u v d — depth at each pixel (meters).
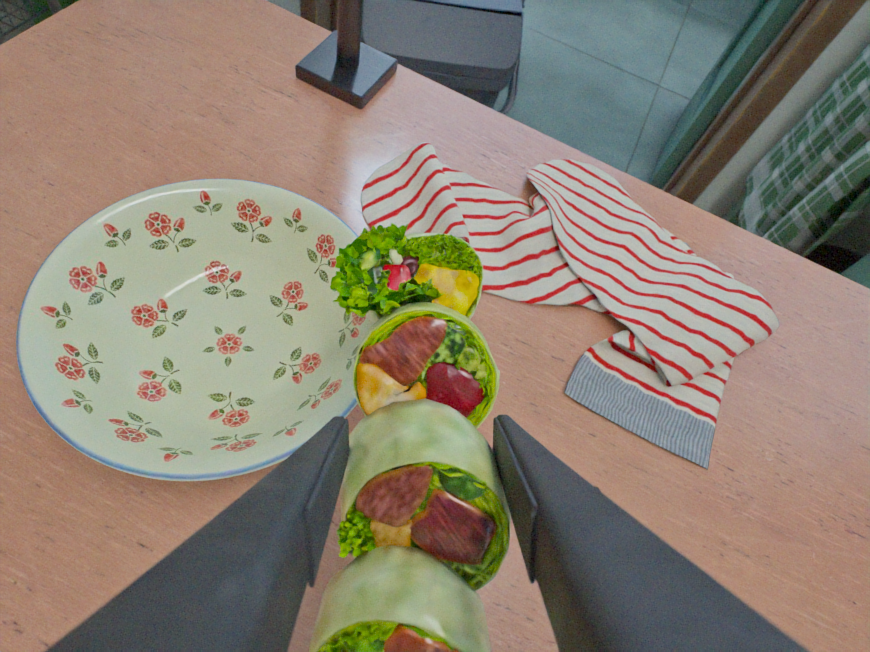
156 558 0.253
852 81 0.826
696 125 1.269
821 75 0.975
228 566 0.087
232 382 0.289
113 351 0.276
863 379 0.379
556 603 0.094
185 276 0.309
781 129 1.071
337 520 0.275
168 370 0.286
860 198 0.691
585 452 0.316
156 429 0.254
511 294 0.359
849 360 0.385
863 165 0.657
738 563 0.300
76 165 0.352
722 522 0.310
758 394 0.358
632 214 0.411
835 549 0.314
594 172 0.432
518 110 1.585
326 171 0.387
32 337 0.244
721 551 0.302
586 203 0.410
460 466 0.141
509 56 1.099
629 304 0.363
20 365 0.236
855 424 0.359
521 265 0.364
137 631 0.072
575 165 0.432
